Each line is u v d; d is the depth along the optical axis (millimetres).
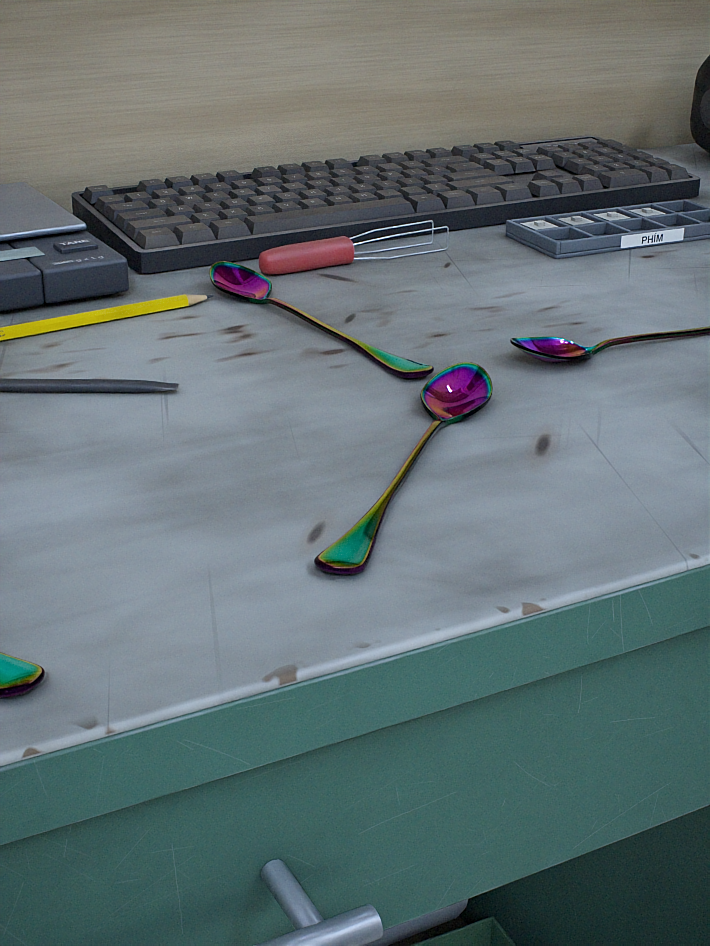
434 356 673
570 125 1129
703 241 875
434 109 1062
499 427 592
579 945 1010
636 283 789
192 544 492
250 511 516
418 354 676
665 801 550
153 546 490
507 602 455
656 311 741
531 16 1070
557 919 1032
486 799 497
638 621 478
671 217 896
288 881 448
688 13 1141
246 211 859
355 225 853
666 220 895
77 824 413
